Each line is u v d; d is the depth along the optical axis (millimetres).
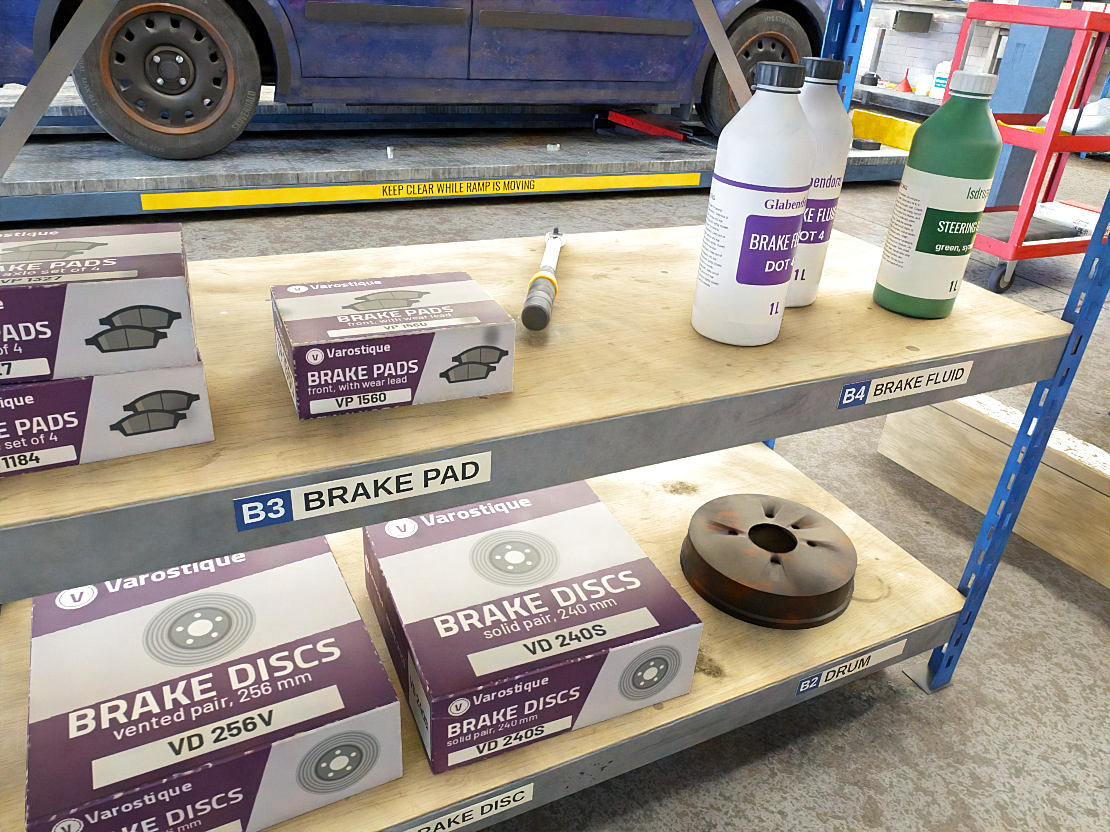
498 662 752
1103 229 821
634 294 842
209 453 518
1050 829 903
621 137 3862
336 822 705
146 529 477
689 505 1182
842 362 723
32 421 472
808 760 967
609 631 799
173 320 481
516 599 831
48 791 602
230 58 2720
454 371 597
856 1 1052
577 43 3227
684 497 1200
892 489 1526
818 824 892
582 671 773
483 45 3069
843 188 3976
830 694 1062
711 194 710
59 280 453
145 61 2638
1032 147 2412
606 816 883
